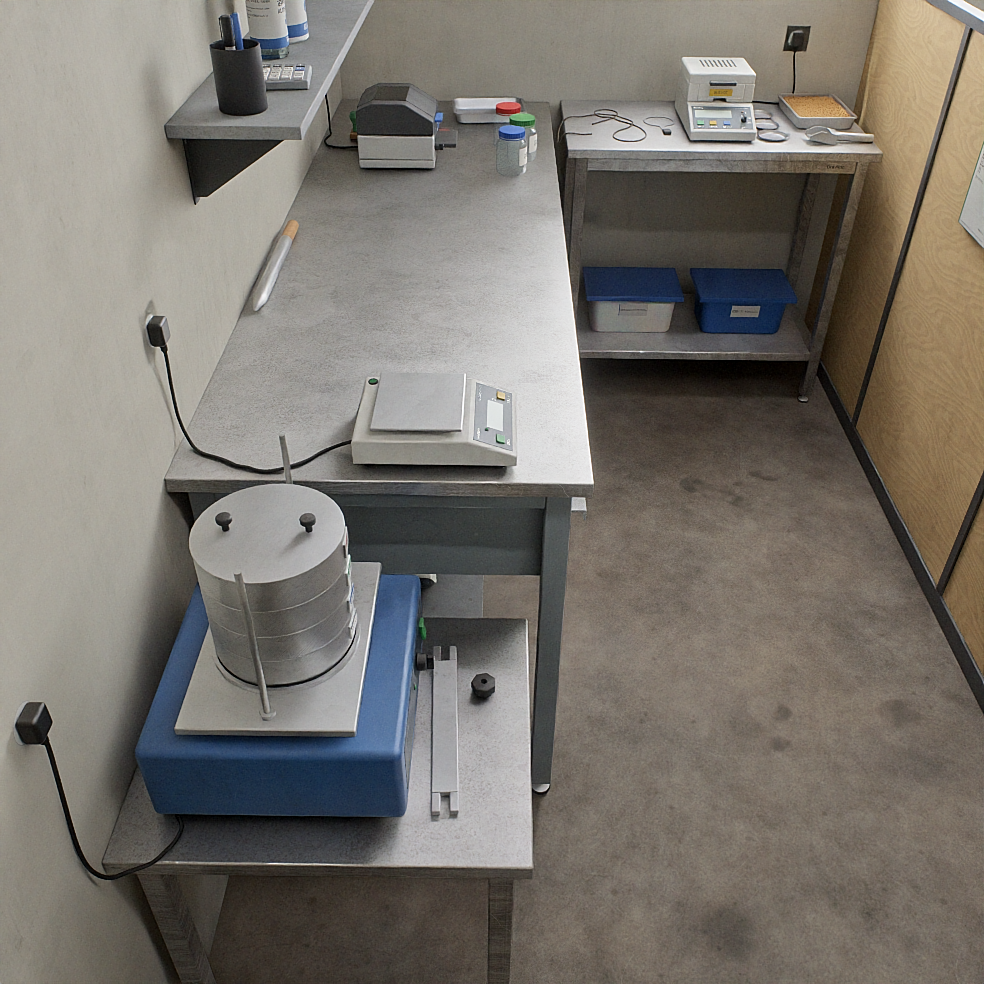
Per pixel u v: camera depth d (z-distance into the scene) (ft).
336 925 6.182
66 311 3.914
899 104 9.400
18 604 3.552
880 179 9.846
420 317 6.529
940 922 6.240
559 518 5.354
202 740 4.205
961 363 8.071
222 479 5.081
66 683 3.959
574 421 5.544
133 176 4.608
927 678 7.878
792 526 9.399
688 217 11.412
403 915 6.240
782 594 8.643
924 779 7.105
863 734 7.424
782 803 6.931
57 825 3.894
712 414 10.962
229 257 6.261
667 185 11.174
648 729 7.441
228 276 6.244
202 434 5.402
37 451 3.683
